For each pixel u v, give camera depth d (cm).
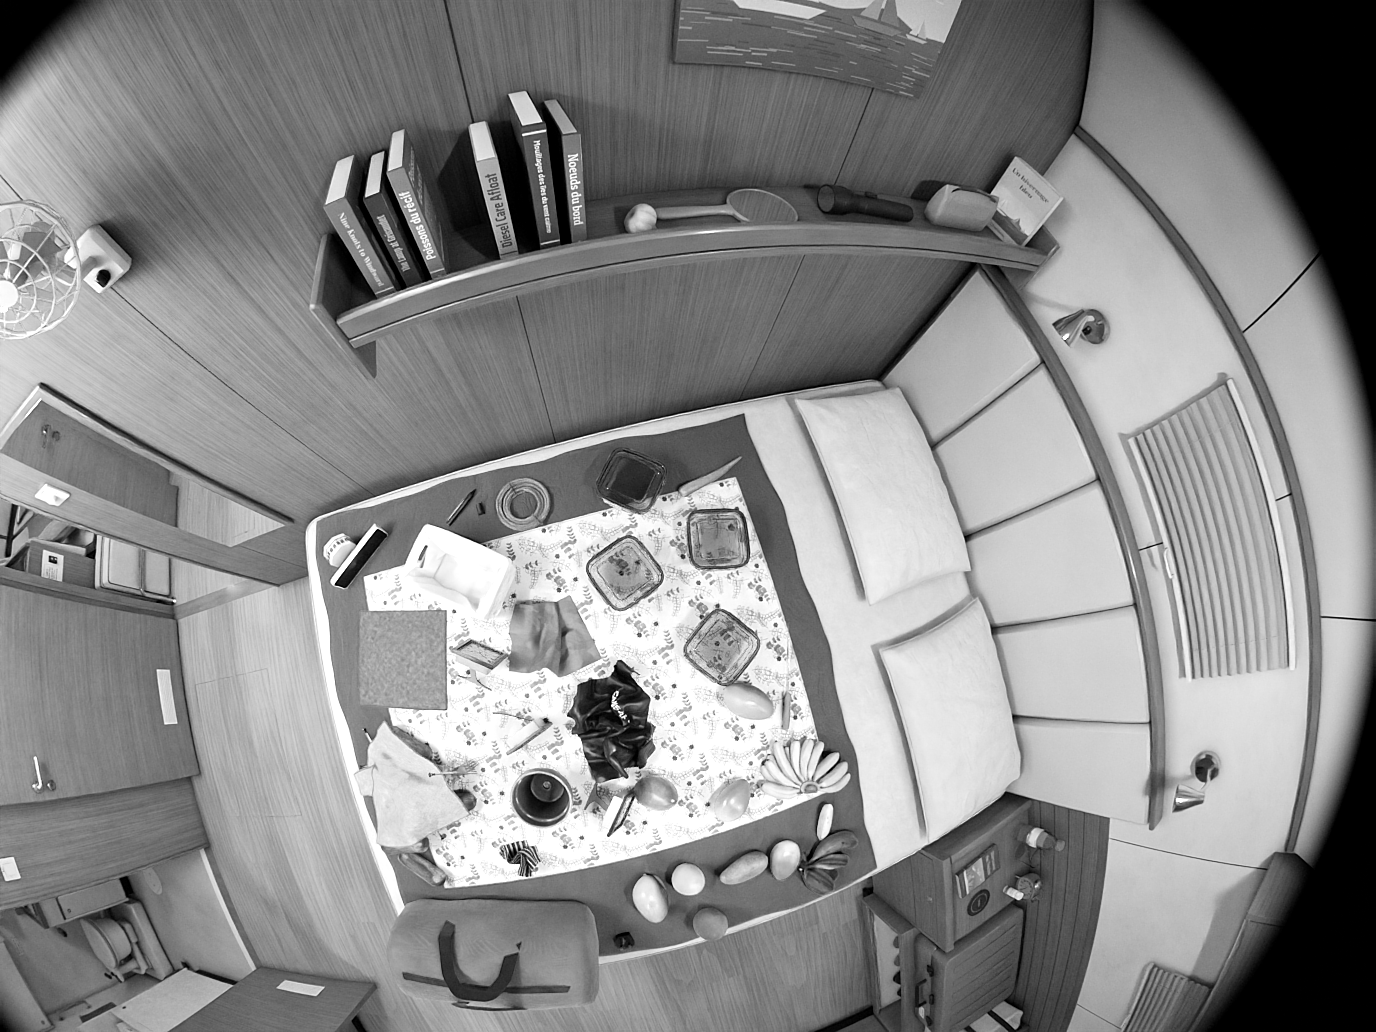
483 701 108.0
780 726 105.6
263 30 14.8
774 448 123.2
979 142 42.3
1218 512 32.1
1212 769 28.1
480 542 117.3
